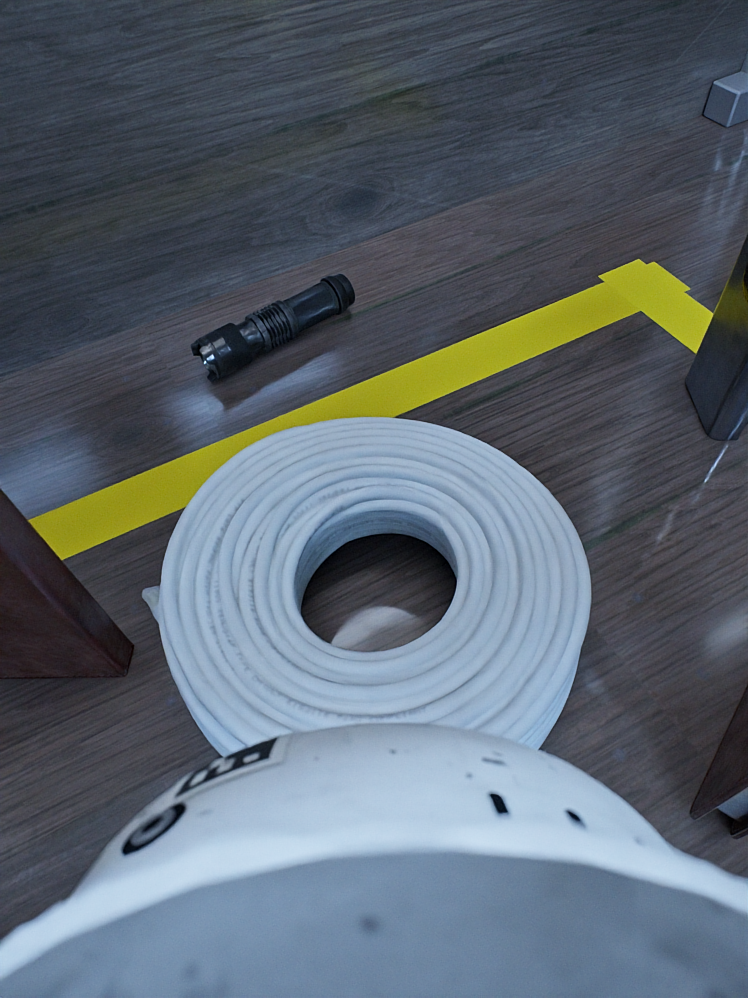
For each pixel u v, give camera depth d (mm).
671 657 289
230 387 404
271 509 284
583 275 444
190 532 276
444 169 473
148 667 302
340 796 64
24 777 277
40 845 262
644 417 369
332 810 61
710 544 320
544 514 272
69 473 373
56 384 416
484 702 226
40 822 267
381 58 397
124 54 334
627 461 352
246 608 254
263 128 392
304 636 251
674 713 275
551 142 502
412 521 289
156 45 338
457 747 75
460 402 385
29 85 324
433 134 449
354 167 438
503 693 229
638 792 259
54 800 271
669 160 519
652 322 413
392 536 334
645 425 366
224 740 232
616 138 530
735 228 463
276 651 242
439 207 494
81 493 364
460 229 484
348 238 475
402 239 482
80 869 256
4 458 382
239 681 238
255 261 452
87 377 418
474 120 457
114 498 360
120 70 338
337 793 64
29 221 367
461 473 283
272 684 236
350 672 238
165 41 339
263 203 425
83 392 410
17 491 367
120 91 344
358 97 407
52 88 330
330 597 317
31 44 314
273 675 237
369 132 426
